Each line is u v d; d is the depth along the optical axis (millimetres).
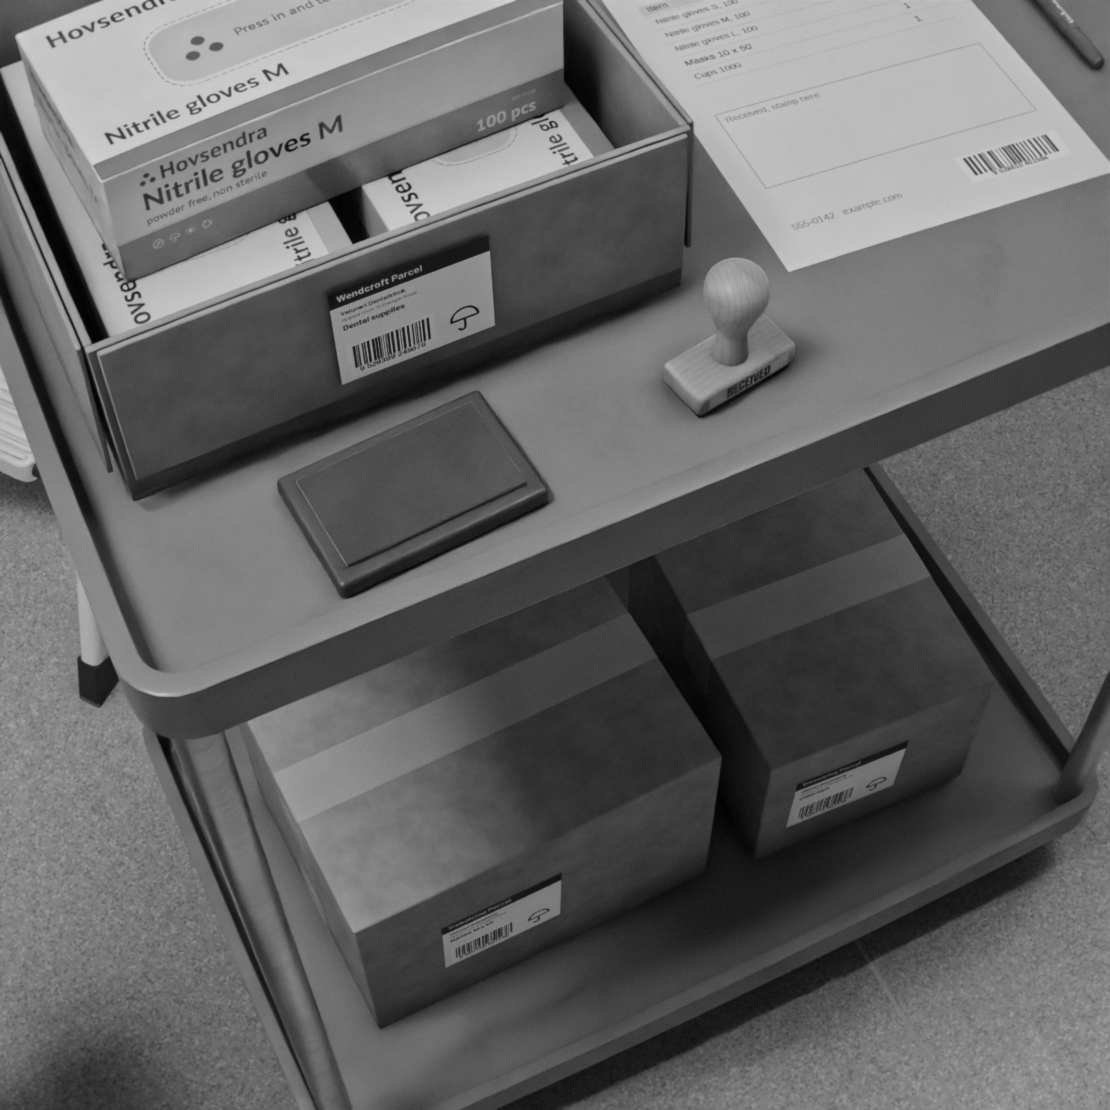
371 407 912
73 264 906
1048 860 1648
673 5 1086
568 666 1410
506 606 856
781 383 920
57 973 1589
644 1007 1463
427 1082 1427
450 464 875
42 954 1599
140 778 1701
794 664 1457
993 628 1633
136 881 1641
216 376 834
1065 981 1581
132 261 854
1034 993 1576
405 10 873
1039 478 1892
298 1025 1159
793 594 1493
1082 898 1626
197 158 830
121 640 807
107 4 880
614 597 1445
